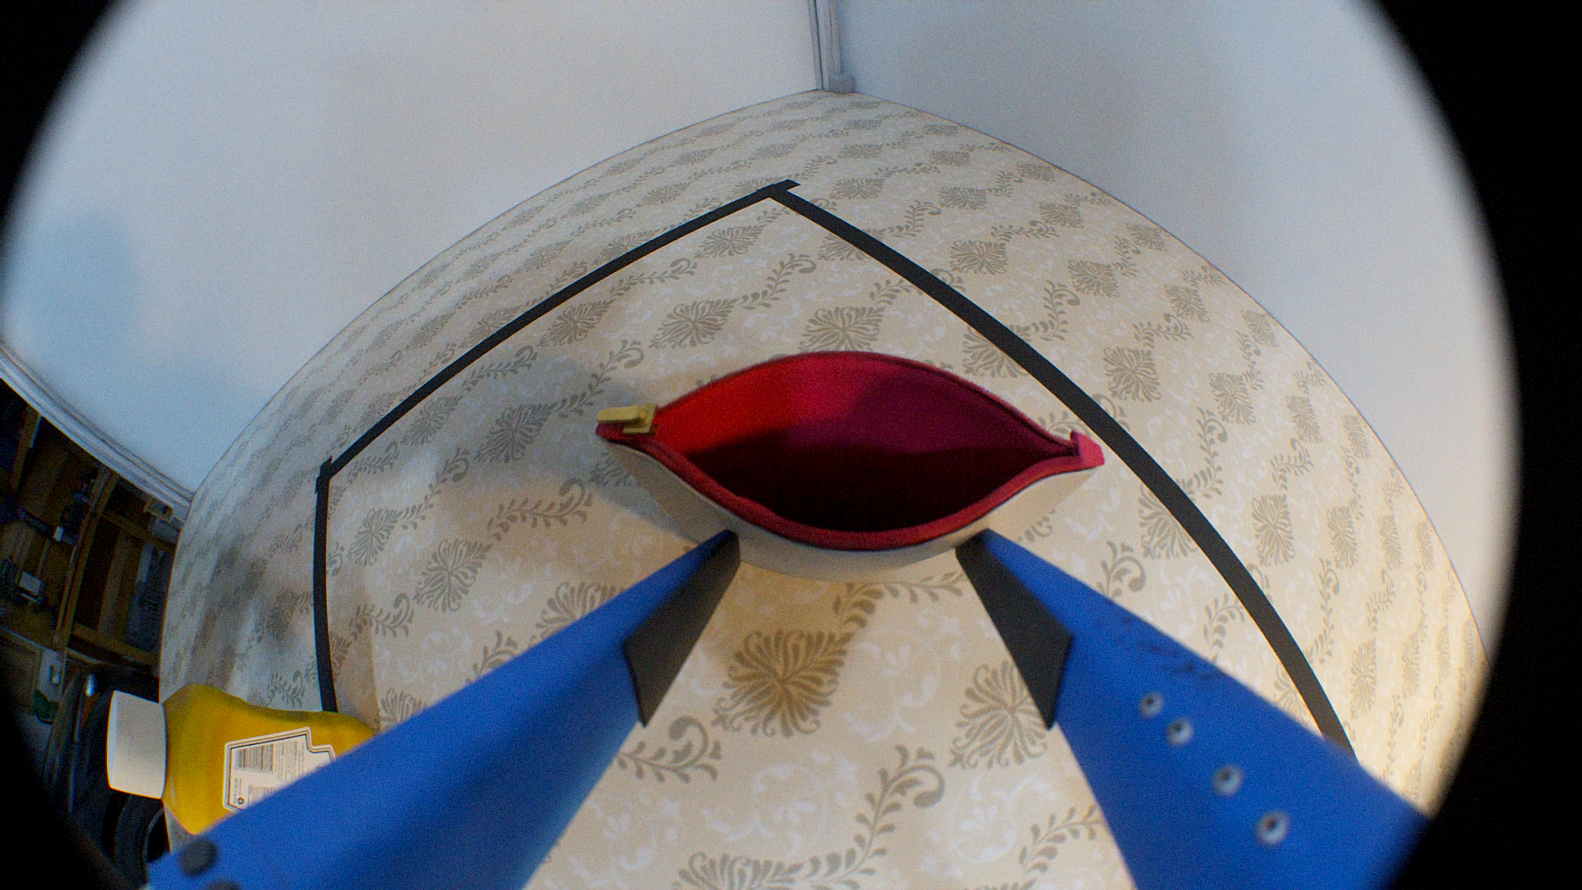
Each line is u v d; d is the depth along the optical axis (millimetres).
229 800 62
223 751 70
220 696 83
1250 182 162
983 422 110
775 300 271
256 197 239
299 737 112
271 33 135
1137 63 188
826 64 484
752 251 304
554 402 257
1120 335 215
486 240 424
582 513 213
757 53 456
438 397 287
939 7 308
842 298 262
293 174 257
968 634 154
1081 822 102
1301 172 112
